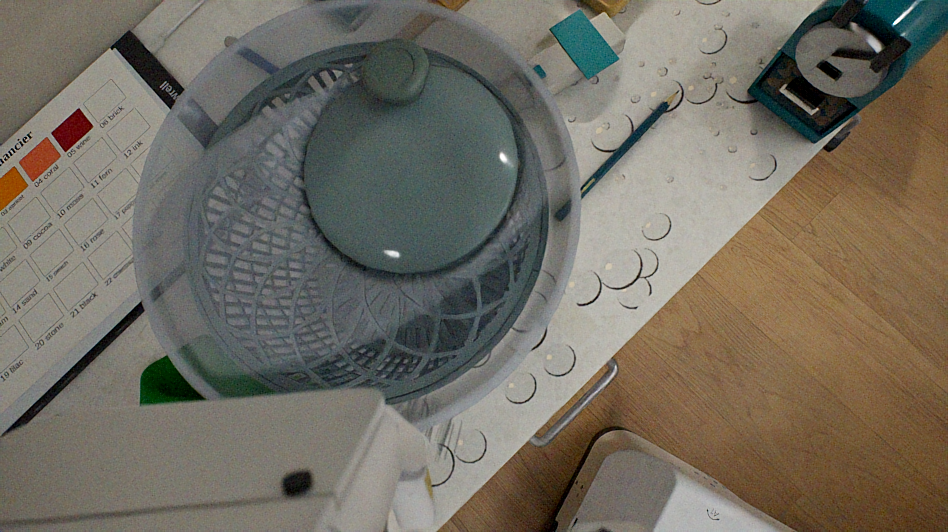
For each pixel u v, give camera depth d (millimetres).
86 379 446
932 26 289
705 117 415
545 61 420
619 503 767
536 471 1082
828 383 1039
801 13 419
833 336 1052
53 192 474
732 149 408
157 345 443
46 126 487
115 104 482
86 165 474
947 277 1043
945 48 1121
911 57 292
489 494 1086
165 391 424
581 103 430
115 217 461
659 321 1101
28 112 510
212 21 493
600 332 397
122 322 444
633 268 402
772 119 408
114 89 485
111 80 487
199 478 78
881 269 1062
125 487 77
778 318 1072
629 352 1099
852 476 1005
